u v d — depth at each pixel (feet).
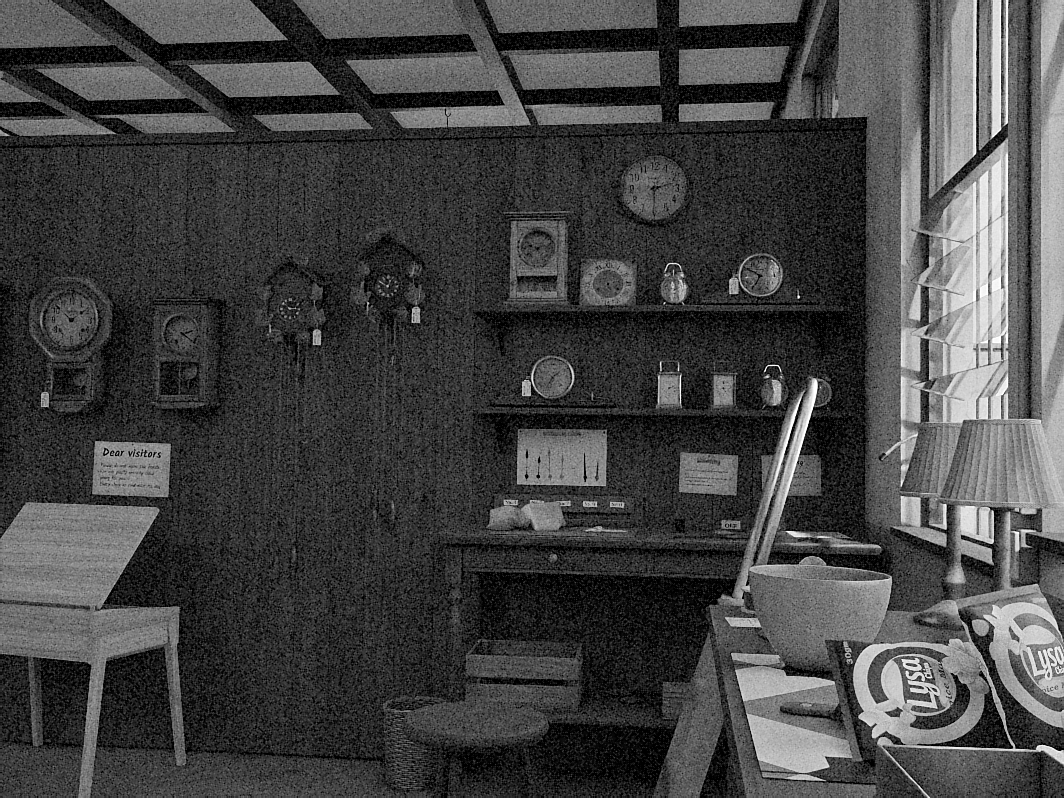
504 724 7.712
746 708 3.969
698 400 12.767
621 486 12.839
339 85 21.813
